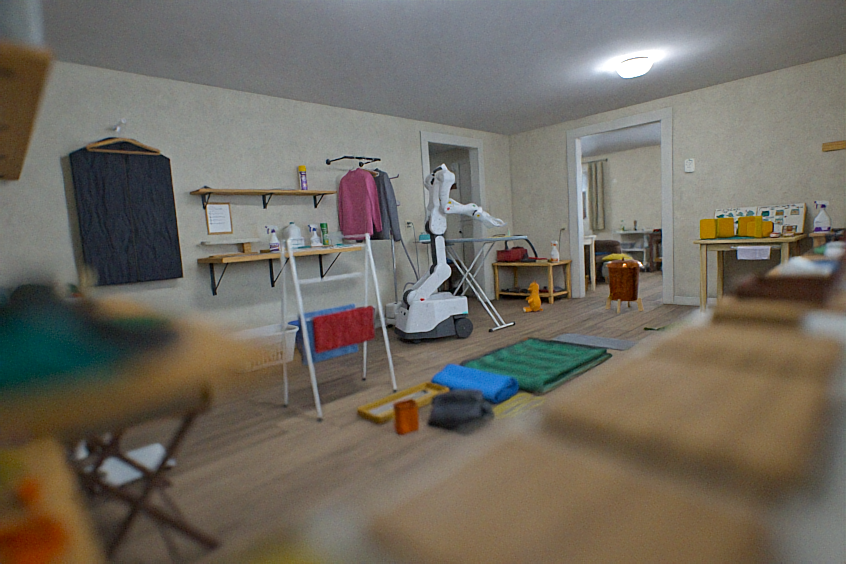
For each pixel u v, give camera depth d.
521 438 0.498
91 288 0.924
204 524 1.615
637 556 0.313
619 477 0.410
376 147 4.756
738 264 4.568
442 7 2.582
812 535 0.344
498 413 2.405
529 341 3.561
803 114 4.075
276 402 2.791
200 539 1.450
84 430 1.200
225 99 3.684
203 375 0.408
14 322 0.379
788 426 0.472
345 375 3.243
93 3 2.300
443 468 0.446
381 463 1.962
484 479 0.422
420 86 3.957
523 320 4.710
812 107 4.026
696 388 0.591
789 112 4.143
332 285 4.434
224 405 2.799
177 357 0.457
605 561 0.310
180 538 1.546
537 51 3.334
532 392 2.673
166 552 1.479
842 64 3.856
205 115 3.582
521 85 4.119
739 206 4.504
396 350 3.842
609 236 8.901
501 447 0.481
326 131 4.338
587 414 0.534
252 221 3.867
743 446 0.438
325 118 4.327
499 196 6.239
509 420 0.583
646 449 0.468
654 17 2.895
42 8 2.315
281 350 0.461
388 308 4.725
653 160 8.155
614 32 3.086
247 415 2.612
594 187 8.852
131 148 3.140
